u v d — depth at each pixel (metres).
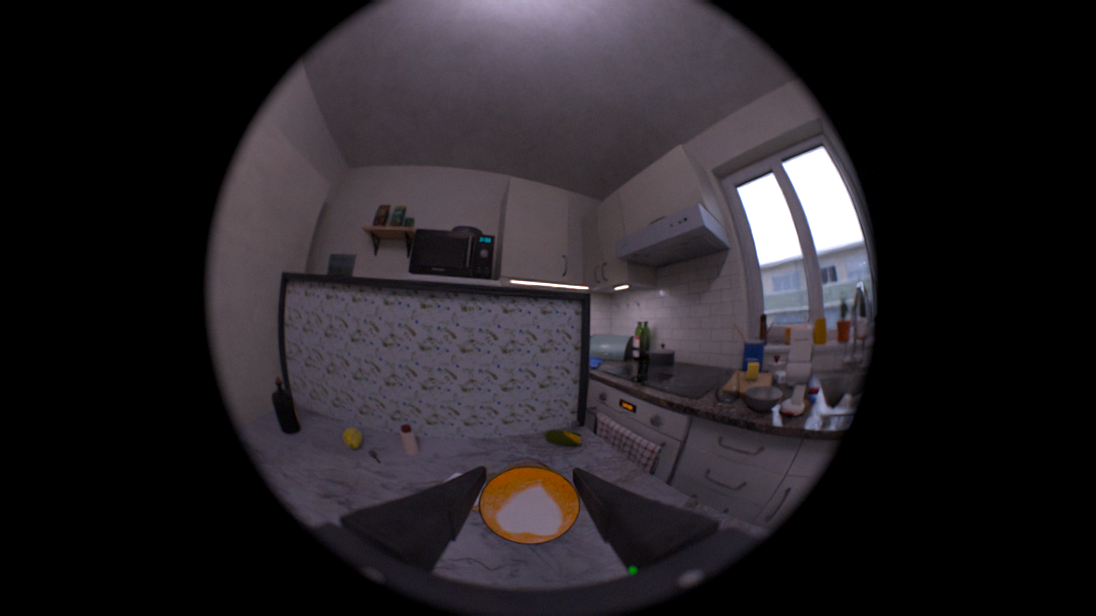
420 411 0.548
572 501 0.085
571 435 0.595
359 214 1.039
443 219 1.314
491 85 0.658
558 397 0.744
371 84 0.363
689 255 0.929
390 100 0.551
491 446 0.564
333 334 0.453
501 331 0.702
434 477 0.336
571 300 0.817
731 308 0.729
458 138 1.055
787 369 0.194
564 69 0.561
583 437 0.642
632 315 1.494
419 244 0.905
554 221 1.273
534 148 1.226
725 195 0.814
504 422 0.653
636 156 1.187
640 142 1.033
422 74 0.463
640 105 0.717
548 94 0.744
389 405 0.505
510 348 0.705
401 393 0.534
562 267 1.250
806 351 0.148
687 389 0.566
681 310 1.063
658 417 0.531
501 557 0.116
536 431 0.690
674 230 0.734
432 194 1.293
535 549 0.146
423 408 0.555
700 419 0.409
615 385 0.798
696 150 0.833
